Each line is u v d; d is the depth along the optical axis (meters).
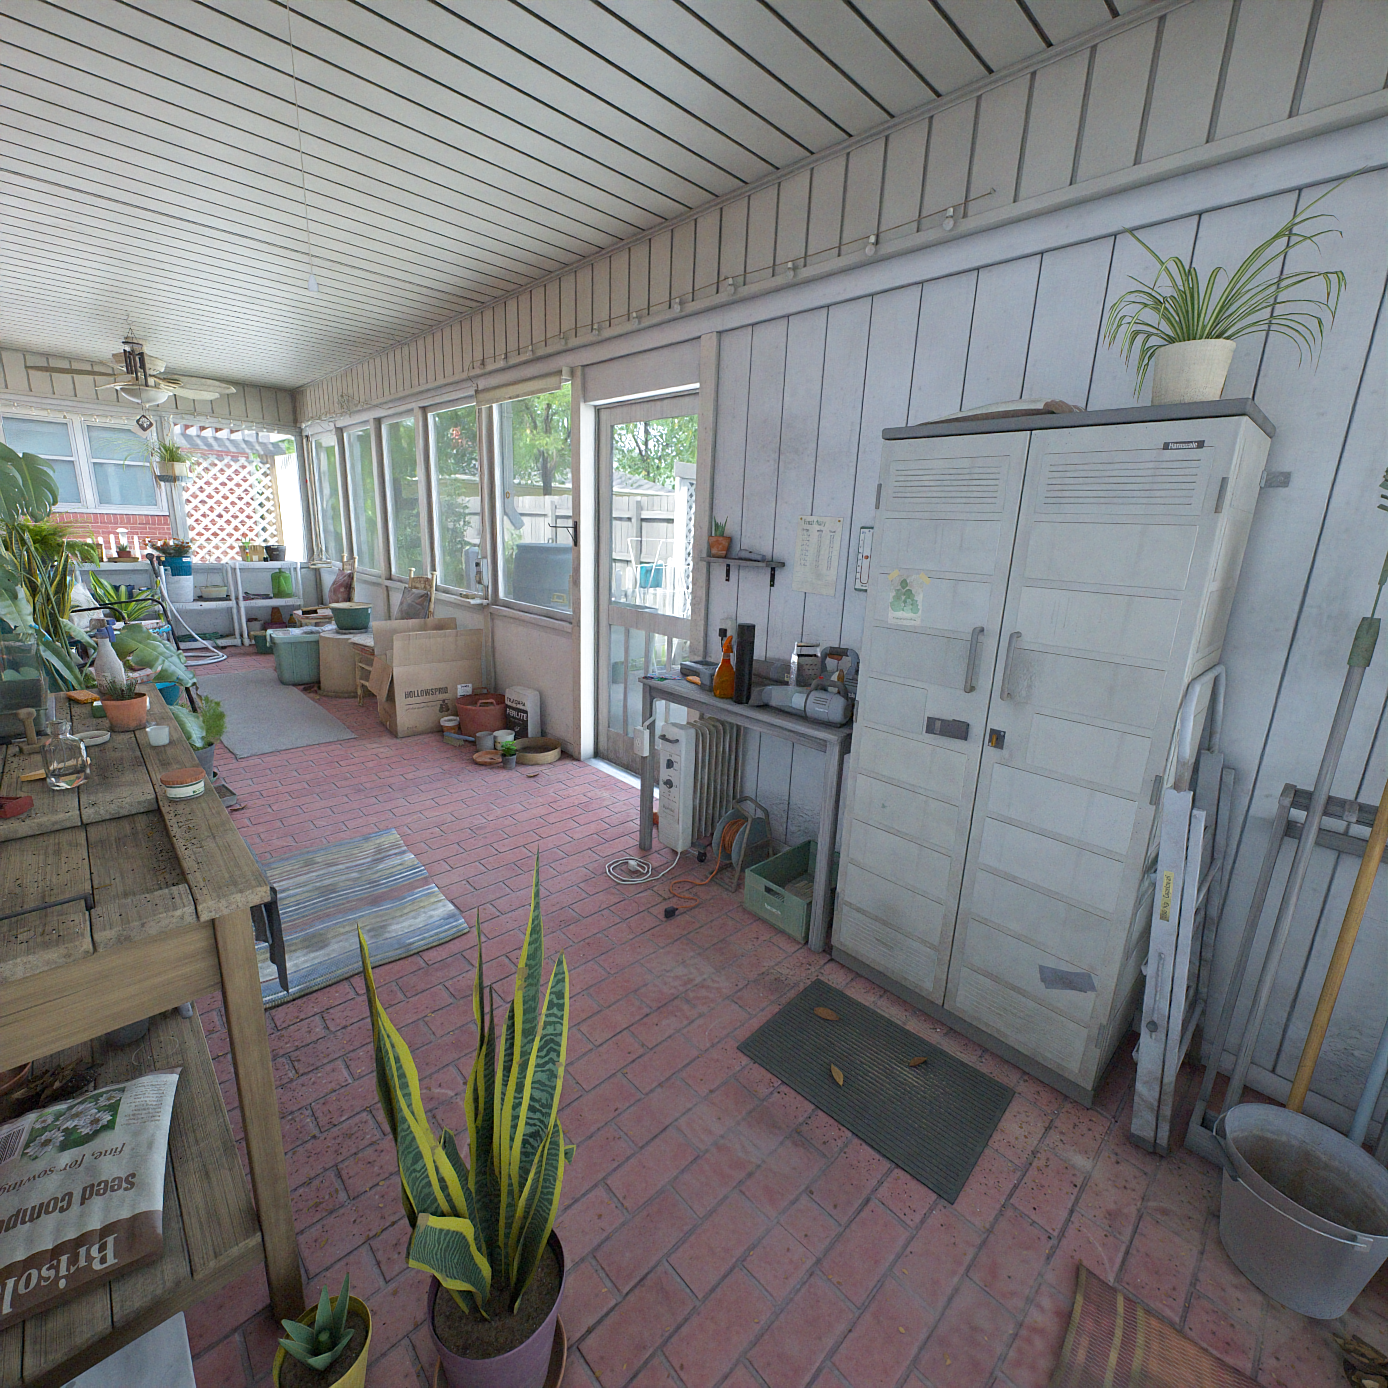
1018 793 1.683
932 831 1.875
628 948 2.250
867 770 2.009
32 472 2.834
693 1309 1.224
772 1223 1.381
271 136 2.256
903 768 1.914
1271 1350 1.195
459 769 3.777
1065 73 1.707
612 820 3.209
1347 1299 1.221
